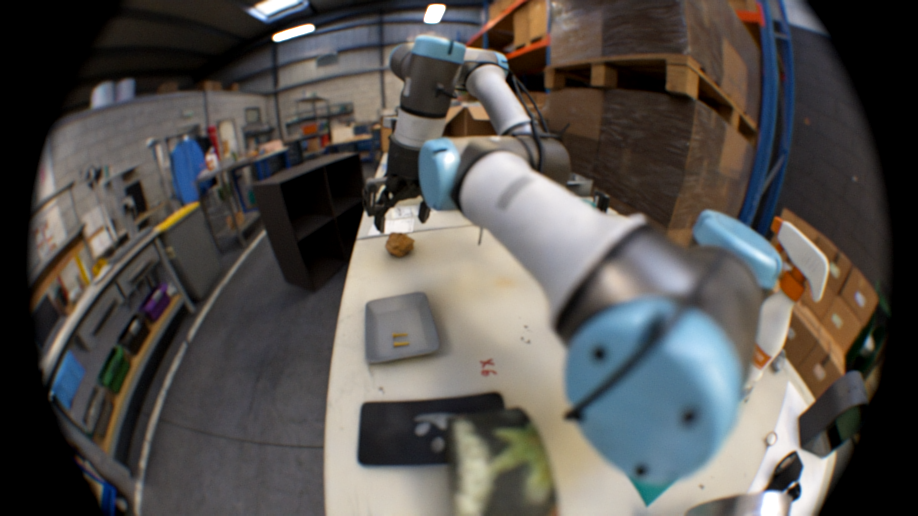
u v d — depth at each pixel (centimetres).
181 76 291.6
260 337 114.3
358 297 36.9
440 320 33.3
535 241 14.5
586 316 10.3
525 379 25.5
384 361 26.1
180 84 303.9
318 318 131.1
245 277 163.2
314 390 92.9
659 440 5.9
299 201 159.5
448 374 26.3
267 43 439.4
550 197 14.9
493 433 12.0
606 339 8.2
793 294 8.9
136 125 105.9
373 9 475.8
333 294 149.4
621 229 10.3
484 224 19.8
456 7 543.8
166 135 188.6
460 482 9.2
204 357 93.4
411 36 582.9
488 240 51.7
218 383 82.9
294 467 61.6
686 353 5.3
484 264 44.3
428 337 30.0
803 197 65.3
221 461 51.0
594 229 11.8
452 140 21.9
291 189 149.5
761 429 10.9
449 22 575.6
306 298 145.2
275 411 80.0
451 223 58.7
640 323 7.0
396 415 21.2
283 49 478.8
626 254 9.6
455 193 21.5
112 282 41.1
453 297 37.1
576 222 13.0
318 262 178.2
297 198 157.0
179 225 108.2
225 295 142.6
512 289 38.5
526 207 15.4
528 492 8.7
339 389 23.8
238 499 40.7
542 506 8.2
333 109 632.6
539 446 10.7
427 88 23.4
